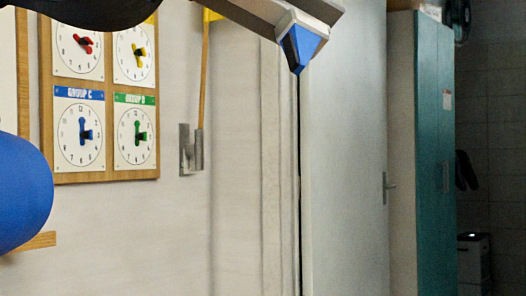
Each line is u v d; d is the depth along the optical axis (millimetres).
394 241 3570
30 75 1884
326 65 2740
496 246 5614
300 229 3307
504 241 5587
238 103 2580
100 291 2108
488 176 5639
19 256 1847
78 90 2004
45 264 1923
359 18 3094
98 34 2080
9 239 549
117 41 2152
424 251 3568
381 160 3359
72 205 2010
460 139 5737
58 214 1964
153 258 2329
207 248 2611
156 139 2319
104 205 2125
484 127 5652
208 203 2620
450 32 4073
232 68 2592
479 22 5672
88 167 2034
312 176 2601
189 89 2521
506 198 5578
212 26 2632
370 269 3184
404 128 3545
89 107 2041
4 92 1785
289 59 332
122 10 512
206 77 2619
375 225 3261
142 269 2279
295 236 2546
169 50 2420
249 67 2559
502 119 5590
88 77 2040
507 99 5574
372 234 3220
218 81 2620
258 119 2541
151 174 2294
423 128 3590
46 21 1912
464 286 5061
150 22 2295
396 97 3564
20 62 1815
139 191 2269
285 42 341
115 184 2168
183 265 2477
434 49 3779
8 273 1817
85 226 2054
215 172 2627
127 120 2186
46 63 1909
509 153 5567
